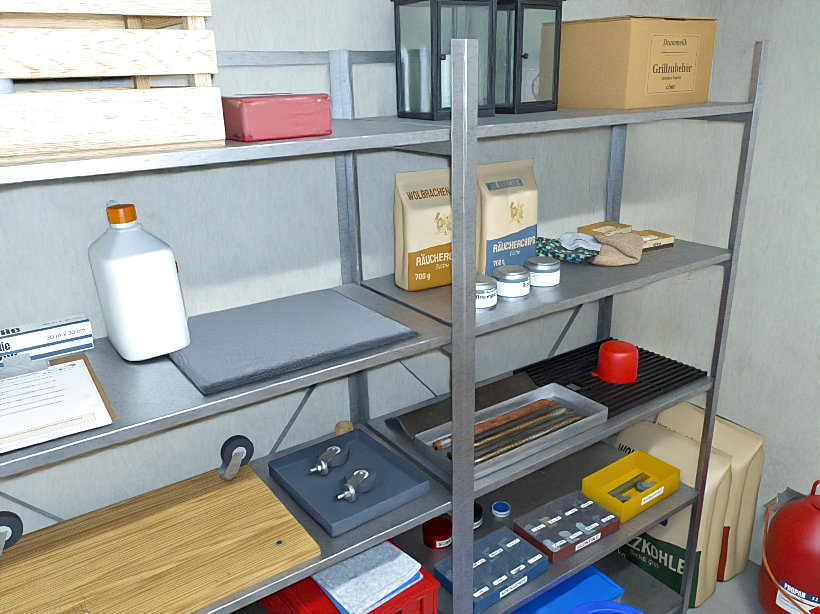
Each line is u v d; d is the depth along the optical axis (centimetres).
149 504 147.2
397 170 171.5
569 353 221.2
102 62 89.9
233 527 139.0
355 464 162.9
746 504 247.1
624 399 190.6
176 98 96.4
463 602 159.2
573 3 190.5
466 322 135.8
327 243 165.4
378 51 158.2
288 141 105.9
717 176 242.1
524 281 152.1
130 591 122.4
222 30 138.2
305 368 120.7
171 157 95.4
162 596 121.0
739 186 184.7
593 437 173.0
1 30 82.7
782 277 230.5
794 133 217.5
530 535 191.9
